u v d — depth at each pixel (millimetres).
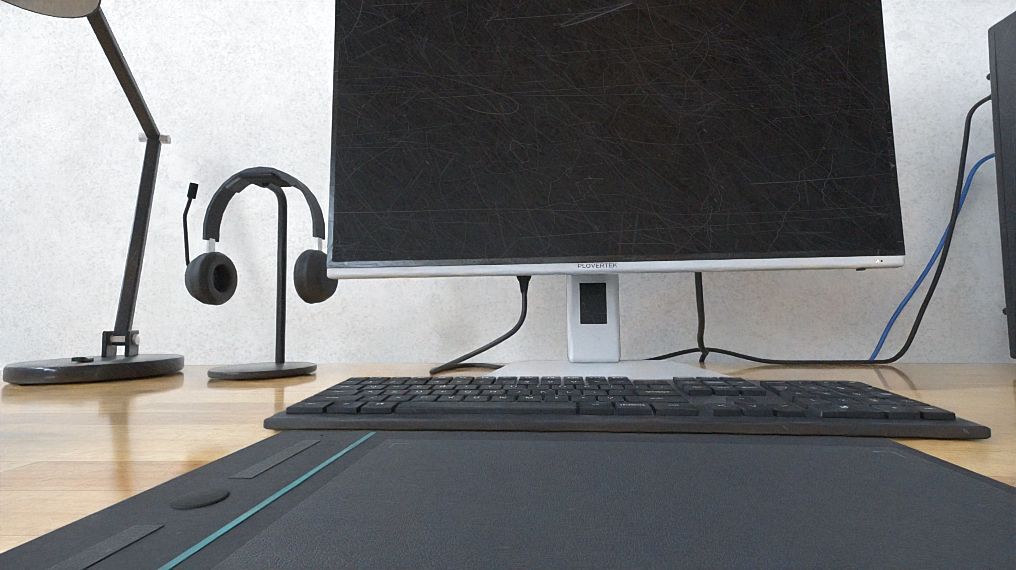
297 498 181
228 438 307
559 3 563
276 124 857
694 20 545
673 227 520
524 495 180
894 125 762
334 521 160
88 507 200
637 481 193
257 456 237
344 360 819
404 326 813
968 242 742
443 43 570
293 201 845
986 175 746
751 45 536
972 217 744
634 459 222
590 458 224
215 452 276
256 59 867
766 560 133
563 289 793
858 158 511
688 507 168
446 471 208
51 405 442
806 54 529
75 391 525
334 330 824
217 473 213
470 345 801
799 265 505
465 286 808
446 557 135
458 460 224
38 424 363
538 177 540
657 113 537
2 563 140
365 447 249
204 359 842
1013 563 132
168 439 308
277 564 134
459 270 537
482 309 803
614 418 305
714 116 530
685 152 528
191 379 606
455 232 542
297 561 135
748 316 764
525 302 550
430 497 179
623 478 197
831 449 237
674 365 564
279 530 154
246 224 850
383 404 335
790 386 370
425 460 224
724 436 263
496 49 563
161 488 196
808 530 150
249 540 149
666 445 245
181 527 159
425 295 813
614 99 543
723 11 543
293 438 270
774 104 526
